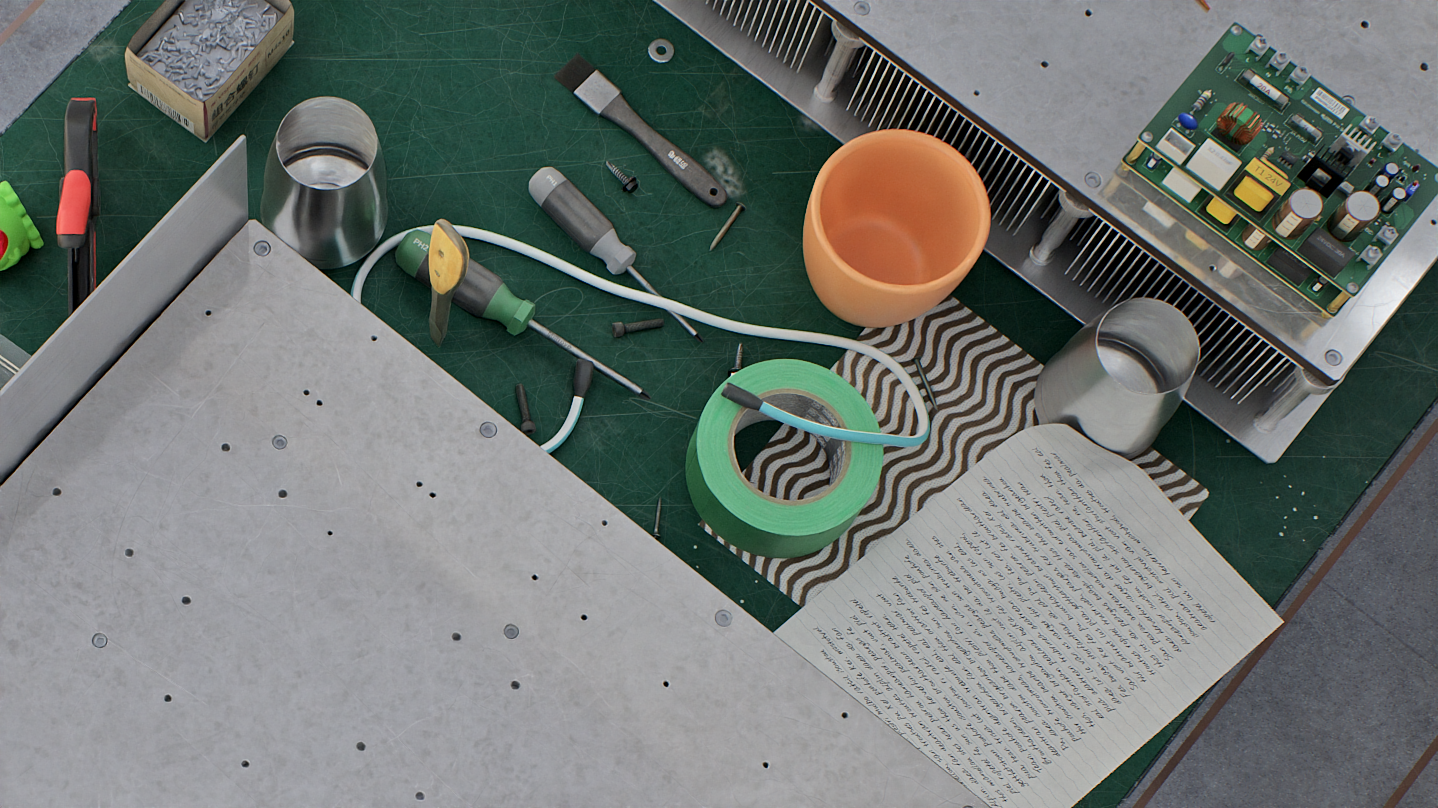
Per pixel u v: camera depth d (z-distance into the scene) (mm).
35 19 2702
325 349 1613
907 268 1755
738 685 1558
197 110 1747
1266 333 1623
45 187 1778
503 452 1596
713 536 1713
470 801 1538
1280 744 2504
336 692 1555
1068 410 1677
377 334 1616
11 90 2681
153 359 1611
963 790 1541
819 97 1785
